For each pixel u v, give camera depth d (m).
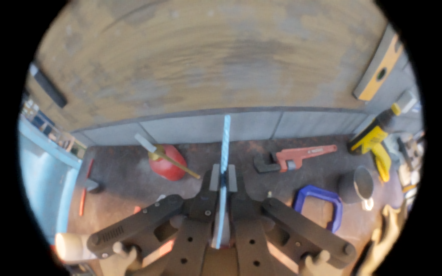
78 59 0.115
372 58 0.104
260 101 0.235
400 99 0.149
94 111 0.234
